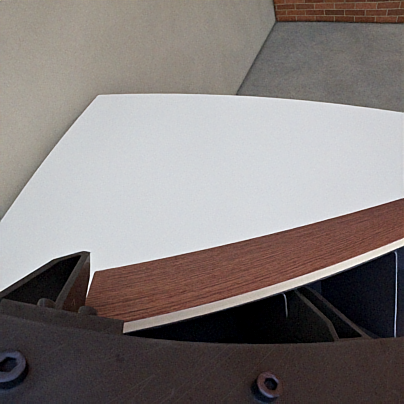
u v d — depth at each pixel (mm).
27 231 711
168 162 705
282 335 109
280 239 163
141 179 697
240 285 108
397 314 156
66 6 881
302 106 694
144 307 100
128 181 706
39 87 875
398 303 168
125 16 1135
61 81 947
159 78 1435
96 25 1017
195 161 682
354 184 532
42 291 90
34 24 799
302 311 100
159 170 698
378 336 139
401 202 197
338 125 628
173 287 116
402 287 187
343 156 576
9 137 818
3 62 745
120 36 1141
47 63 879
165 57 1440
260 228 537
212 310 98
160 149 741
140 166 725
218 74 1986
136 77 1287
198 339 170
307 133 639
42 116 912
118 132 840
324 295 188
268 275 113
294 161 604
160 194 653
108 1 1034
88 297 115
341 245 131
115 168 748
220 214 579
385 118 602
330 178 556
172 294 109
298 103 704
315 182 560
